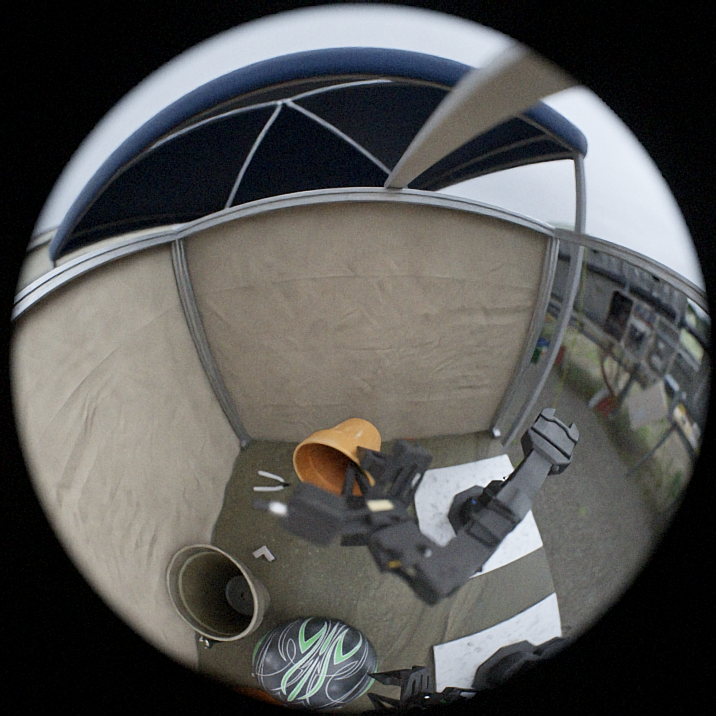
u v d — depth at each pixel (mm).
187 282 450
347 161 1985
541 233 399
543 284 472
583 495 851
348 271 488
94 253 135
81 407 143
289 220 417
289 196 357
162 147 555
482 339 590
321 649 124
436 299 527
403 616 280
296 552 452
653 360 677
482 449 738
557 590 359
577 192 354
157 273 356
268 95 520
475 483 608
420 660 139
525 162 558
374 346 593
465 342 599
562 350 2255
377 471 217
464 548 120
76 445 110
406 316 557
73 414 119
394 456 206
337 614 292
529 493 171
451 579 93
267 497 602
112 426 218
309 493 147
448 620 244
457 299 528
